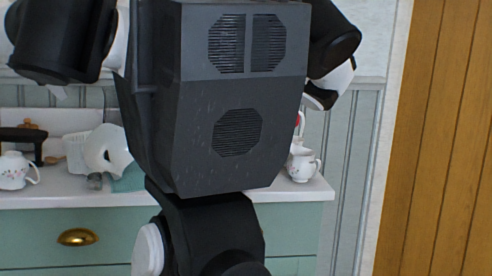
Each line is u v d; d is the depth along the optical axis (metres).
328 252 2.320
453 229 2.272
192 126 0.861
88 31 0.917
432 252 2.330
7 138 1.642
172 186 0.931
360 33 1.056
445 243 2.297
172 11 0.822
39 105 1.928
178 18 0.805
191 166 0.896
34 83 1.897
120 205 1.570
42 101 1.926
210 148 0.894
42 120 1.902
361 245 2.356
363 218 2.320
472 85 2.113
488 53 2.067
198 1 0.826
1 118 1.876
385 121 2.187
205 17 0.809
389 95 2.157
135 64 0.874
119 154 1.670
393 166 2.294
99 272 1.641
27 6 0.877
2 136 1.639
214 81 0.840
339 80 1.245
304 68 0.898
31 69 0.855
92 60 0.902
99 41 0.910
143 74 0.911
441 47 2.118
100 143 1.628
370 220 2.308
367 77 2.111
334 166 2.208
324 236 2.294
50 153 1.798
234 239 0.970
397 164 2.286
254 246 0.977
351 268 2.365
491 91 2.095
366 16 2.066
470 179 2.200
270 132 0.928
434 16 2.099
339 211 2.273
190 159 0.889
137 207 1.603
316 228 1.734
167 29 0.846
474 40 2.072
